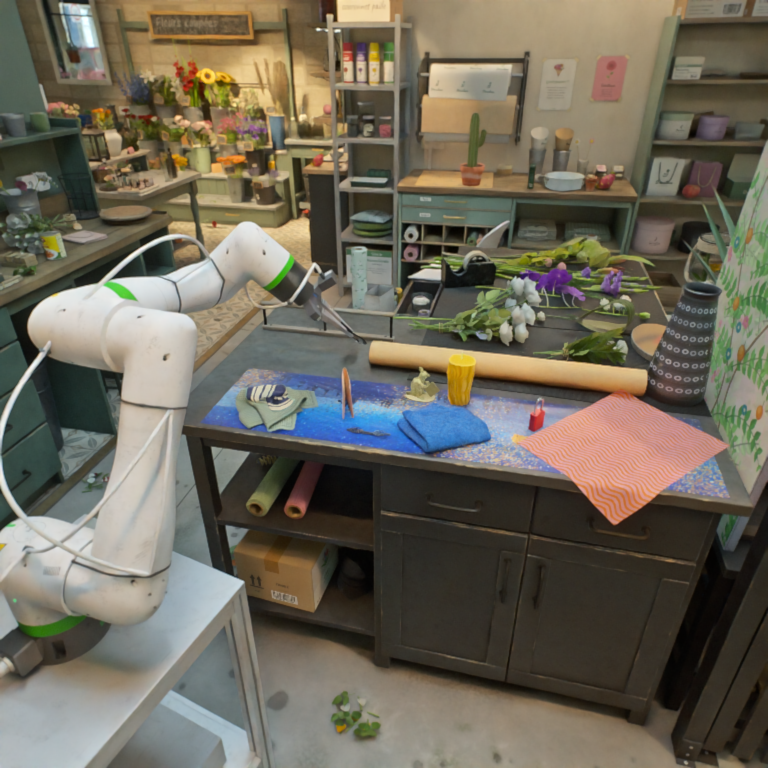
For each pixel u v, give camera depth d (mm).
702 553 1360
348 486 1818
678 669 1674
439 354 1661
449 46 3937
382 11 3592
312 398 1571
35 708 998
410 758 1628
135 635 1115
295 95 6325
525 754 1638
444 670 1850
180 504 2512
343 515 1707
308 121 6422
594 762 1621
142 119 6417
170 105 6440
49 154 3106
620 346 1684
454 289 2274
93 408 2894
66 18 6474
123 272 3059
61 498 2549
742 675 1433
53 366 2815
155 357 922
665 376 1524
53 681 1039
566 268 2475
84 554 877
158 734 1441
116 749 980
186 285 1244
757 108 3686
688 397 1522
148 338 921
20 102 2904
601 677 1618
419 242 4003
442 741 1666
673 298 4022
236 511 1723
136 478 932
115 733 966
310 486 1744
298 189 6668
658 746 1659
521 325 1851
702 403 1556
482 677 1830
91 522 1376
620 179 3922
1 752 939
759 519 1526
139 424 928
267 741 1499
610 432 1441
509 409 1533
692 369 1489
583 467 1322
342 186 4175
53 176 3147
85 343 944
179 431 974
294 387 1633
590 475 1297
